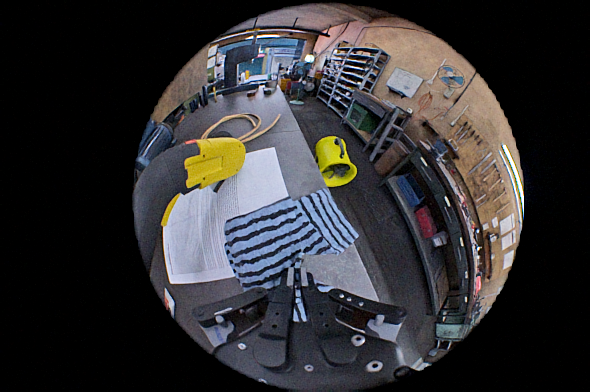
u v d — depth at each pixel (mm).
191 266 63
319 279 128
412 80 803
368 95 1253
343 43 1032
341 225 169
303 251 123
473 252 381
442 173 679
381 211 1340
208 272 75
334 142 1047
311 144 1541
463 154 676
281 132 239
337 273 138
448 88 388
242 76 1752
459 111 473
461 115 477
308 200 153
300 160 212
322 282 127
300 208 147
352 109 1719
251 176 165
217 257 93
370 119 1654
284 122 265
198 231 93
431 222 1059
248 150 188
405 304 801
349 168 1090
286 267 106
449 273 924
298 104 2231
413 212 1233
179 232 71
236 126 212
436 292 744
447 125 752
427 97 793
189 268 59
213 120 201
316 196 159
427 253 1002
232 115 221
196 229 92
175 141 85
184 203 94
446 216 703
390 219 1328
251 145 196
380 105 1200
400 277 980
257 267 91
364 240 1092
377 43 645
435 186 781
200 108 219
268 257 100
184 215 87
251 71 4941
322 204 164
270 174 177
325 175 1212
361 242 1073
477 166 511
